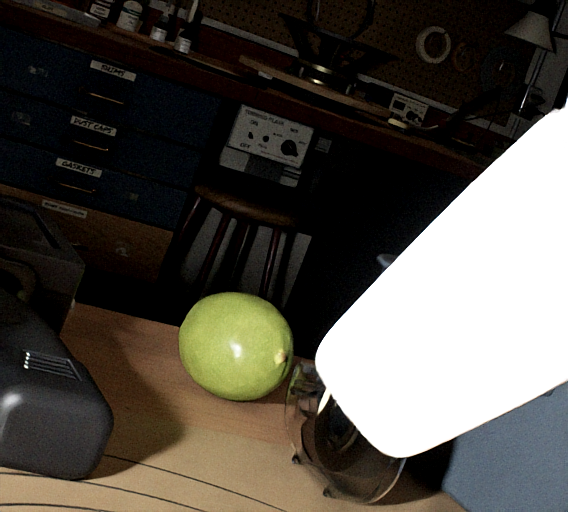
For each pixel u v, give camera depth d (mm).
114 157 3171
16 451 581
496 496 746
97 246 3221
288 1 3953
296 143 3328
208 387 799
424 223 3704
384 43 4119
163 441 701
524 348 325
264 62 3656
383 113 3552
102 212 3201
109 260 3244
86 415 588
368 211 3959
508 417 748
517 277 325
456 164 3517
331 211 4136
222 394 798
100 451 598
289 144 3291
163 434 711
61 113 3088
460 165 3522
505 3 4246
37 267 724
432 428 346
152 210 3250
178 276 4105
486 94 3970
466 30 4219
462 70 4220
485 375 332
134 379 786
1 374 586
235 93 3211
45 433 584
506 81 4334
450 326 332
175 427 730
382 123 3821
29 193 3114
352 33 4066
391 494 754
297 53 4041
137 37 3327
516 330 325
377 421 356
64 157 3122
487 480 755
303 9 3980
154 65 3110
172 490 638
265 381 789
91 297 3254
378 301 341
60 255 736
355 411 359
